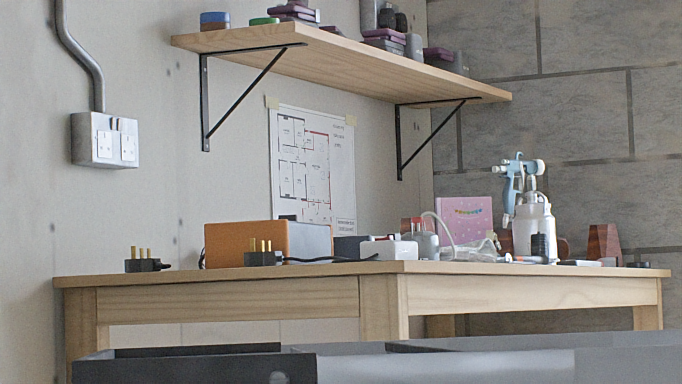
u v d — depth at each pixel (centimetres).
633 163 397.8
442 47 420.5
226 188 318.6
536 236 326.2
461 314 414.5
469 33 417.6
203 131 310.7
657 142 395.5
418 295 246.7
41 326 259.9
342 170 368.0
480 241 293.0
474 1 417.2
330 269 241.8
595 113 402.5
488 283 275.6
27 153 259.4
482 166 414.2
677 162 393.3
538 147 408.2
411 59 361.9
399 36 359.2
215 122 316.2
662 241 393.8
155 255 292.9
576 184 403.6
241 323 320.8
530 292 295.8
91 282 259.4
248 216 326.2
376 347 150.9
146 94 293.5
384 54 328.2
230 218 319.3
